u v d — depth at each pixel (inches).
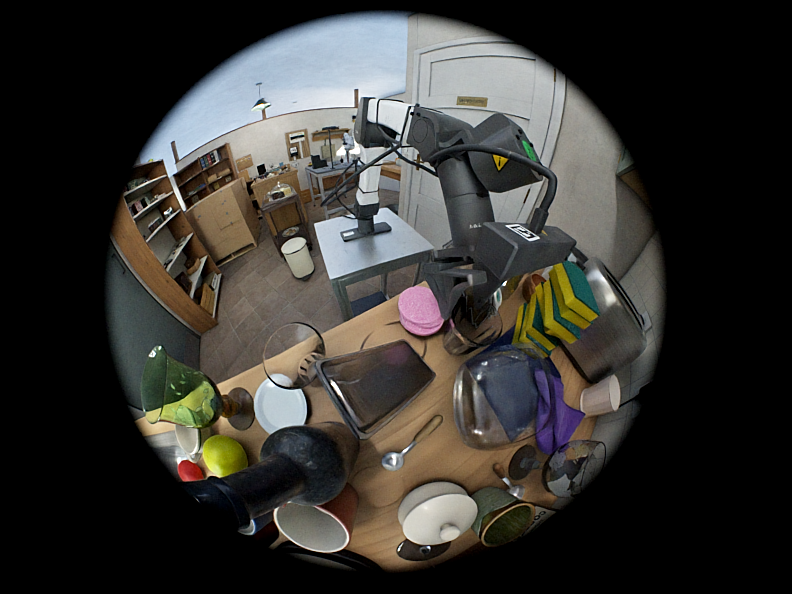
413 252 21.30
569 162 11.12
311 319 50.78
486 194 5.51
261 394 7.26
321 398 8.06
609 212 8.34
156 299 19.96
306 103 84.32
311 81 43.12
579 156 8.57
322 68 30.51
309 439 3.32
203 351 37.47
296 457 2.56
